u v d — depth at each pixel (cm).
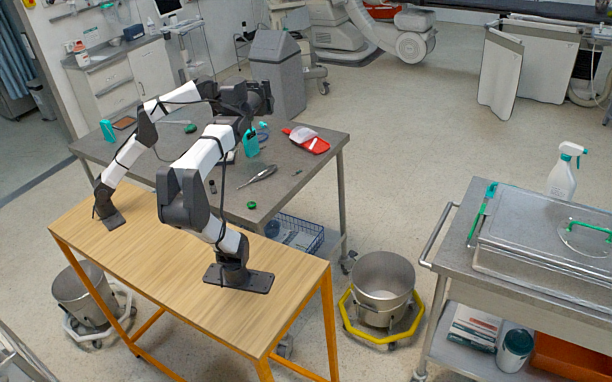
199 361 187.7
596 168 282.8
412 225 253.2
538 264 98.1
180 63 443.1
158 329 204.3
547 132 330.4
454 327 156.5
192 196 75.6
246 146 161.0
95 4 334.5
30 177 347.6
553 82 358.0
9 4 281.9
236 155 166.9
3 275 244.0
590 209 108.5
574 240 99.3
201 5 442.3
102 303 163.4
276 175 152.4
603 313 94.5
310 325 200.7
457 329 155.6
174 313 104.2
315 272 109.4
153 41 359.5
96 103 327.7
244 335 94.8
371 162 314.3
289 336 182.0
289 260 113.9
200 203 78.1
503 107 343.0
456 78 437.3
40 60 307.1
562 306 98.2
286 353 179.8
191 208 76.2
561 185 119.6
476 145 322.0
